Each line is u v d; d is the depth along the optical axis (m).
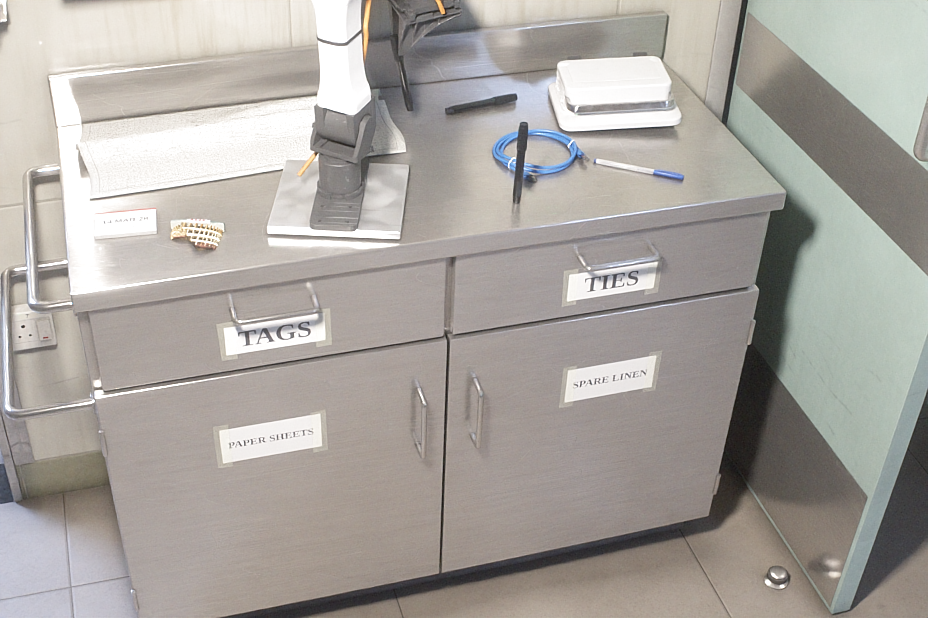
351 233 1.813
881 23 1.922
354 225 1.803
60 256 2.233
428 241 1.823
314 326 1.871
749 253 2.037
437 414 2.048
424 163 1.996
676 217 1.928
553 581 2.422
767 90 2.293
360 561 2.212
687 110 2.164
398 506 2.154
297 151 2.006
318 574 2.201
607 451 2.223
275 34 2.097
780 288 2.366
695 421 2.243
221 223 1.821
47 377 2.383
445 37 2.171
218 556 2.103
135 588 2.093
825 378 2.256
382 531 2.181
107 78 2.038
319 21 1.703
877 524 2.217
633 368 2.114
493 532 2.267
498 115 2.129
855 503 2.215
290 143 2.024
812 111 2.156
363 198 1.879
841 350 2.189
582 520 2.319
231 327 1.828
